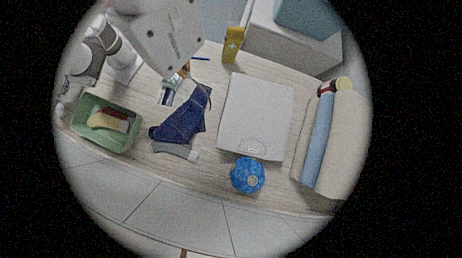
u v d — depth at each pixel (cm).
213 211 34.4
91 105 50.7
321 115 43.6
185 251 17.9
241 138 45.6
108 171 35.4
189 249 19.4
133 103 52.7
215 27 158.7
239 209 39.5
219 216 32.7
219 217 32.3
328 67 75.5
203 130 52.1
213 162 51.1
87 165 33.3
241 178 40.5
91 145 46.1
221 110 53.9
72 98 47.8
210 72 55.9
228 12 162.7
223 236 25.3
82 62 30.7
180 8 11.8
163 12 10.7
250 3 87.9
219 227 28.1
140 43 11.2
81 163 32.6
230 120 46.3
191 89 54.5
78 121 46.8
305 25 60.5
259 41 77.1
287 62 86.1
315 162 40.2
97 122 48.2
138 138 51.0
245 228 30.2
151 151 49.5
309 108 51.6
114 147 45.9
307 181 39.9
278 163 52.1
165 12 10.9
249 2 88.4
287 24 64.2
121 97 52.8
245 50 89.3
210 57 56.8
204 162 50.9
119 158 45.5
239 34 39.7
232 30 38.9
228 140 45.3
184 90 54.3
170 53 14.6
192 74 55.4
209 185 49.9
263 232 29.9
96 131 50.3
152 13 10.0
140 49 13.1
